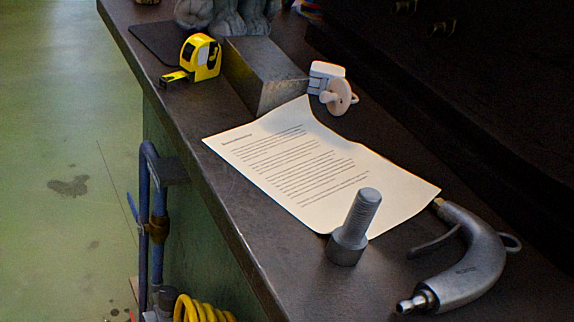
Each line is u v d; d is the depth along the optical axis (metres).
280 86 0.515
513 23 0.413
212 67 0.585
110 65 2.197
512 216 0.438
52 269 1.355
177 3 0.634
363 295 0.375
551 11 0.393
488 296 0.382
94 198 1.569
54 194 1.571
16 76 2.090
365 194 0.352
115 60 2.234
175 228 0.842
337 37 0.644
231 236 0.431
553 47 0.391
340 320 0.358
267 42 0.576
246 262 0.409
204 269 0.728
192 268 0.789
